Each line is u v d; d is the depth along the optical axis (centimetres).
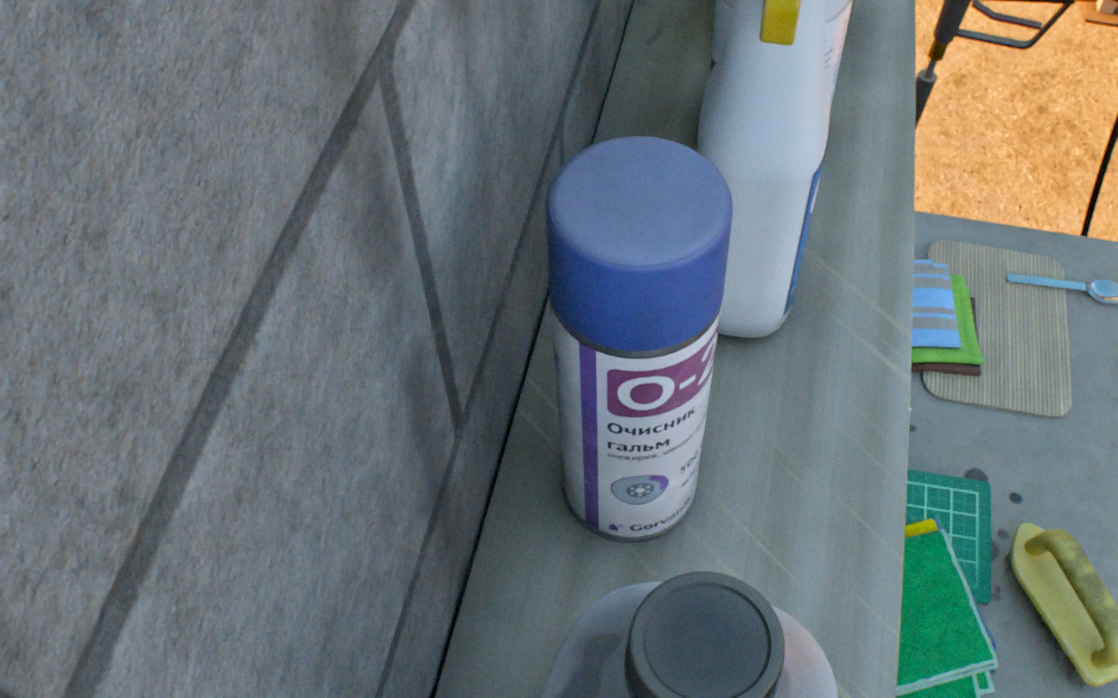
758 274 52.0
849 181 63.9
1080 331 113.6
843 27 57.5
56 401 16.8
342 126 27.6
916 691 90.4
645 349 37.8
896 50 71.2
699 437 45.9
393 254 32.6
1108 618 85.8
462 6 35.5
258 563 25.8
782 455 52.9
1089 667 88.1
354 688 35.2
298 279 25.7
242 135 21.7
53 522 17.2
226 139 21.1
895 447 53.0
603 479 46.1
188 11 18.8
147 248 18.9
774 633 22.7
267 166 23.1
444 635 47.6
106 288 17.7
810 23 43.2
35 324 15.9
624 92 69.1
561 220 35.5
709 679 22.2
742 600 23.2
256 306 24.2
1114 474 103.1
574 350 39.6
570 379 41.6
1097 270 118.6
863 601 48.3
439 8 33.2
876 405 54.5
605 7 64.2
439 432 41.4
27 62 14.7
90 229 17.0
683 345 38.4
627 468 44.8
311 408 27.9
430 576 43.4
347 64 26.6
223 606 24.1
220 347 22.5
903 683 90.2
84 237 16.9
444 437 42.3
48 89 15.3
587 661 26.8
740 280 52.6
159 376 20.0
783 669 25.5
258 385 24.4
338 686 33.5
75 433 17.5
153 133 18.4
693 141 66.2
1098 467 103.7
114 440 18.7
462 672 46.9
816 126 46.3
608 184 36.3
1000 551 98.8
